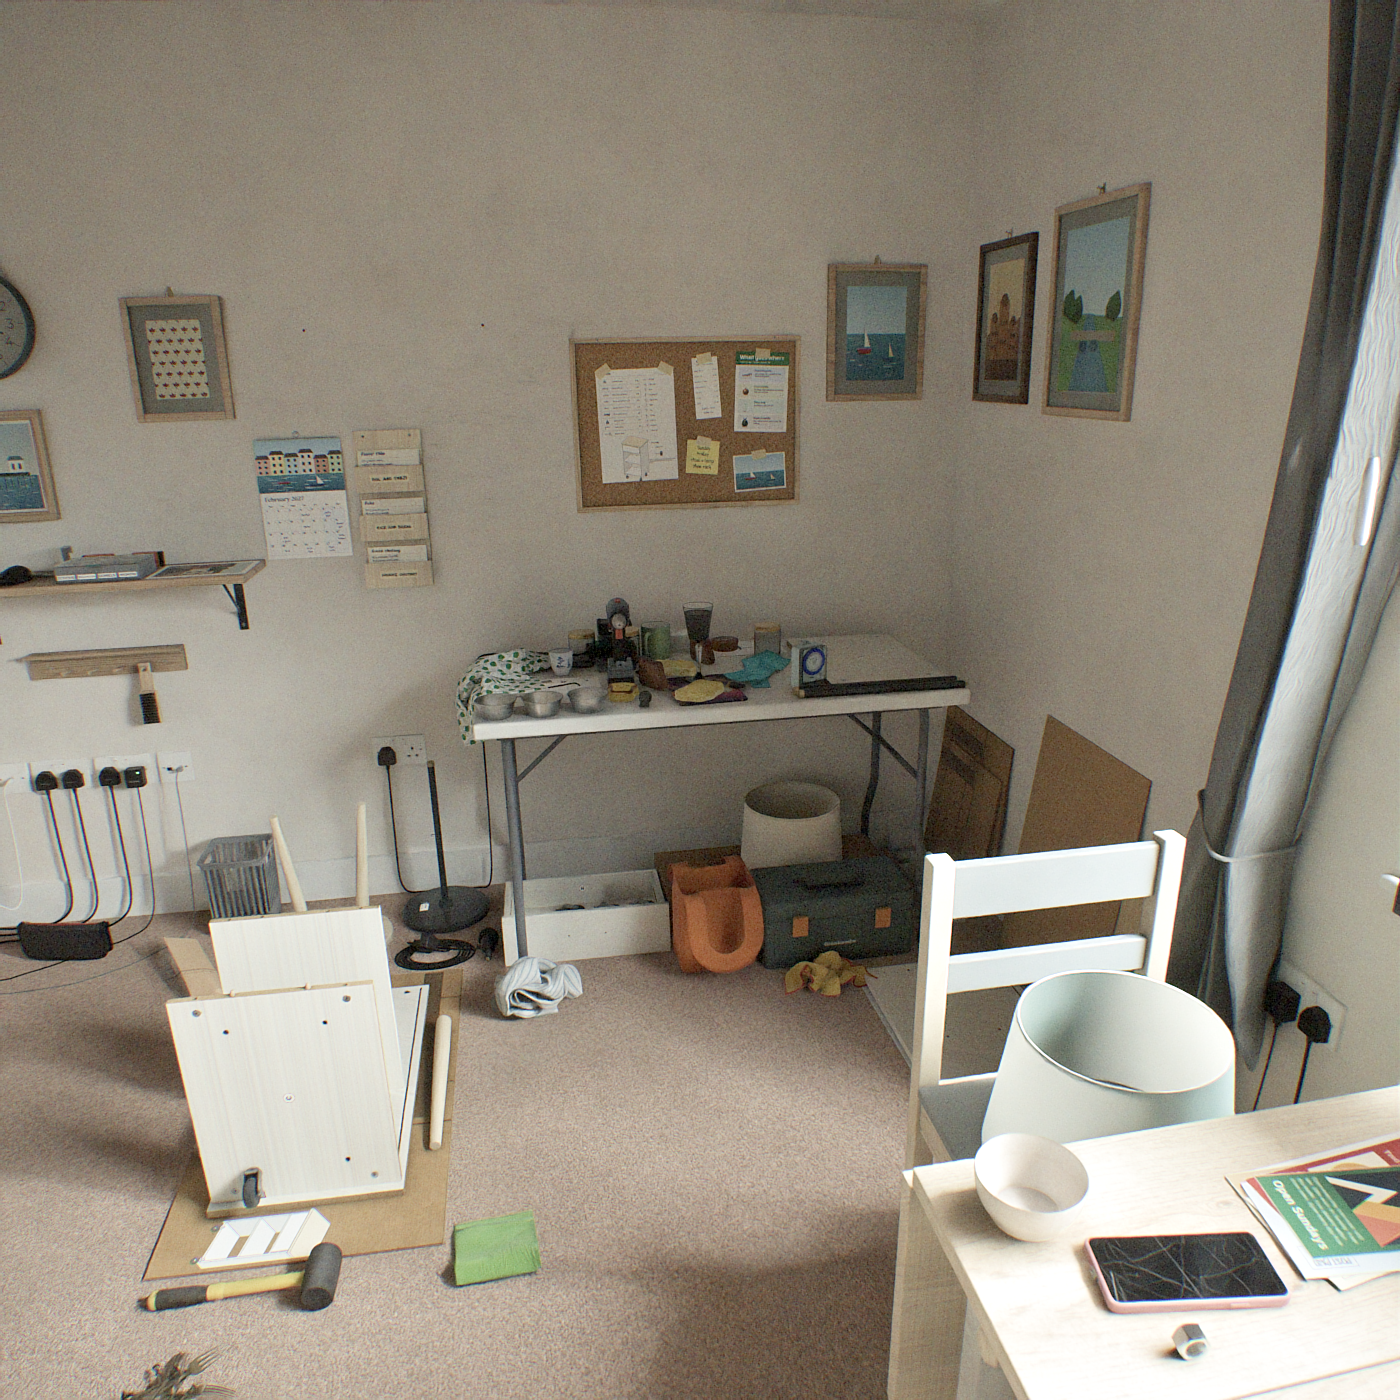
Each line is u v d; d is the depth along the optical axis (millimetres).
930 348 2876
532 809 3094
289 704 2873
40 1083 2247
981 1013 2429
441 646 2897
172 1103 2187
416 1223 1864
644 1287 1732
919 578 3081
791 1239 1826
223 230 2487
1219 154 1777
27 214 2400
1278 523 1553
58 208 2409
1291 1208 908
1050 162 2341
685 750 3120
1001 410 2687
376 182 2514
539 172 2571
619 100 2551
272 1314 1681
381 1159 1919
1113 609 2235
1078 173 2230
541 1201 1921
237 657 2808
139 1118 2141
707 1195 1930
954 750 3097
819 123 2647
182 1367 1570
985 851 2864
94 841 2894
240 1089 1824
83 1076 2272
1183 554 1978
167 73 2363
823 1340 1627
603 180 2602
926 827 3258
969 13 2557
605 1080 2254
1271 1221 897
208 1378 1566
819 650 2537
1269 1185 936
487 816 3076
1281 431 1690
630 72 2535
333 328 2599
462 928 2867
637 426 2797
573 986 2521
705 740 3122
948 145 2717
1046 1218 861
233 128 2423
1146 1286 830
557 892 2974
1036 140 2394
